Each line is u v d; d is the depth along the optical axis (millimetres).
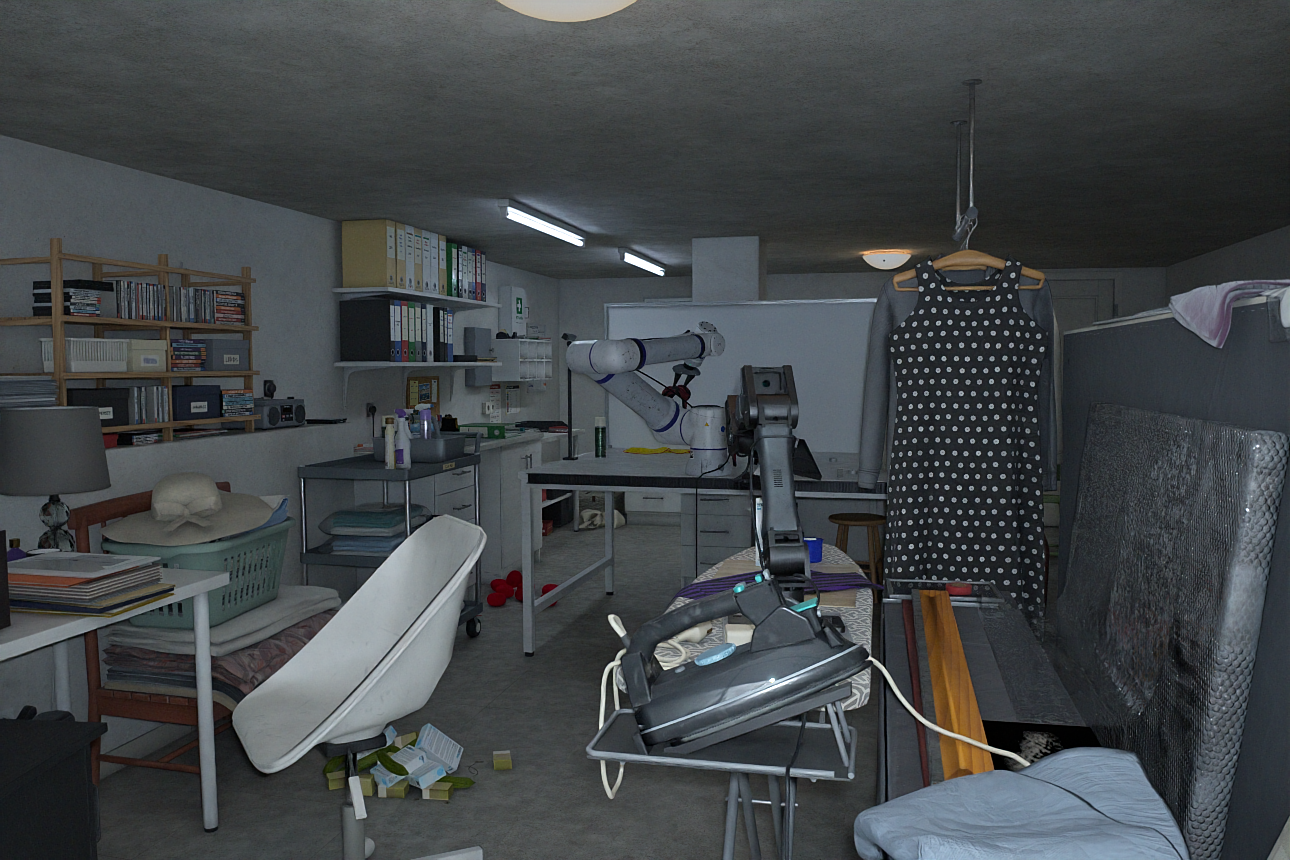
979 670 1877
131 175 3690
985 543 2734
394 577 2507
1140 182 4051
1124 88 2663
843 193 4362
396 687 2117
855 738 1295
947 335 2731
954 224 5321
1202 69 2476
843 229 5531
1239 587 1337
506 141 3328
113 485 3148
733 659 1259
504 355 7112
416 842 2696
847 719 3638
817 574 2094
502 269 7417
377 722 2124
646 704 1268
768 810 2892
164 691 2891
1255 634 1433
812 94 2754
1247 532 1330
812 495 4072
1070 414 2873
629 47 2341
